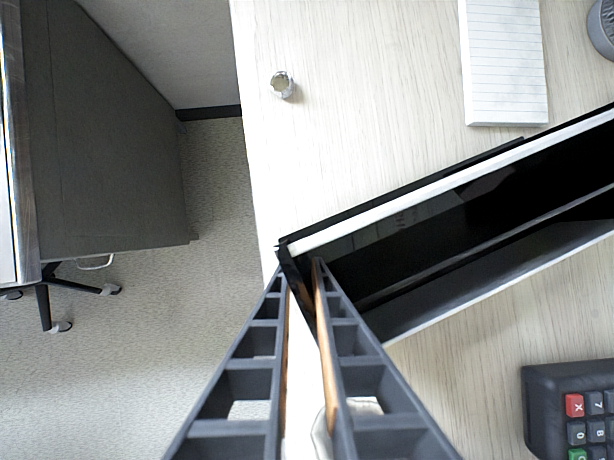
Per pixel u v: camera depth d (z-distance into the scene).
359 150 0.186
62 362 0.992
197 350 1.039
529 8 0.196
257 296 1.071
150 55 0.693
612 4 0.209
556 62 0.205
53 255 0.391
